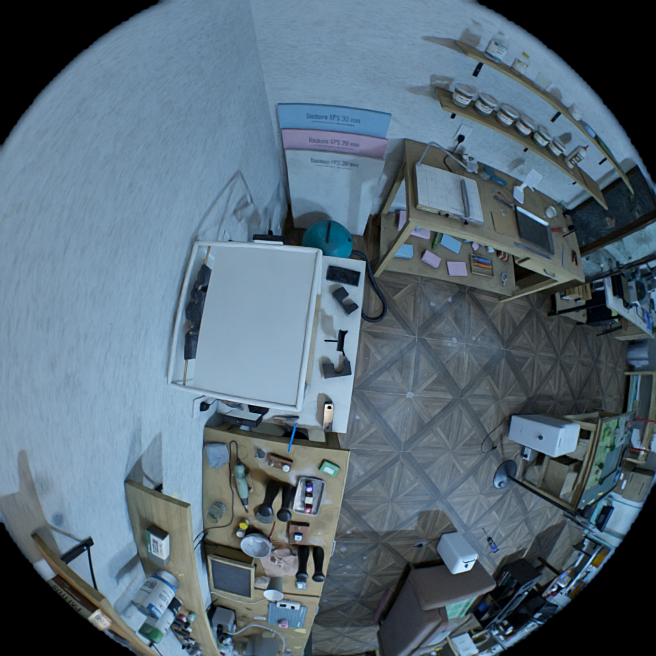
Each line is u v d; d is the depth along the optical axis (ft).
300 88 2.429
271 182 3.998
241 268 1.872
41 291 0.625
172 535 1.160
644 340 4.524
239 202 2.821
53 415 0.707
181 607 1.038
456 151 3.100
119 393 1.262
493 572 4.610
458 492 5.126
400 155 3.588
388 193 4.671
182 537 1.161
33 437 0.543
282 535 2.480
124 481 1.216
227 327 1.819
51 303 0.699
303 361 1.770
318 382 3.096
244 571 2.104
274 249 1.890
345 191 4.429
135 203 1.146
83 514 0.739
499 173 3.098
